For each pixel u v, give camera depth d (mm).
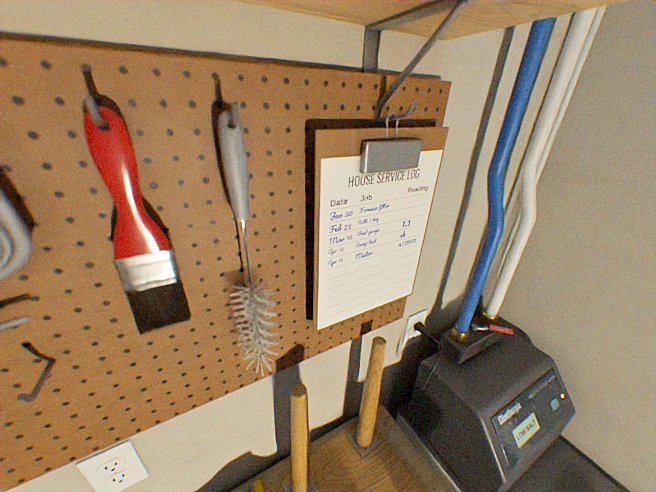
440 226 606
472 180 593
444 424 646
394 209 420
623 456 631
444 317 806
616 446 639
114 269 294
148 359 358
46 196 243
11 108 212
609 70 528
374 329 593
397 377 818
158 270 273
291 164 343
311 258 423
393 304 589
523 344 722
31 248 228
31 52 205
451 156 528
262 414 573
